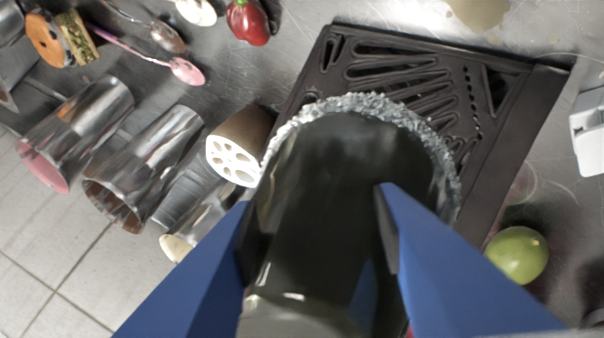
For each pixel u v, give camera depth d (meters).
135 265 0.655
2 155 0.664
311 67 0.320
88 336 0.619
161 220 0.662
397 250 0.090
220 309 0.083
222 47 0.405
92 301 0.632
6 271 0.621
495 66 0.261
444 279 0.063
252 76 0.421
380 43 0.296
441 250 0.071
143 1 0.400
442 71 0.276
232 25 0.337
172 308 0.072
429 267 0.067
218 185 0.517
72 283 0.633
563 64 0.250
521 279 0.376
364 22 0.303
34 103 0.680
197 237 0.479
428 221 0.083
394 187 0.107
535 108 0.249
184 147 0.521
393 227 0.090
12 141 0.673
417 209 0.090
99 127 0.537
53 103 0.685
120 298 0.640
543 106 0.247
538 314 0.051
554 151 0.302
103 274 0.644
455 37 0.274
